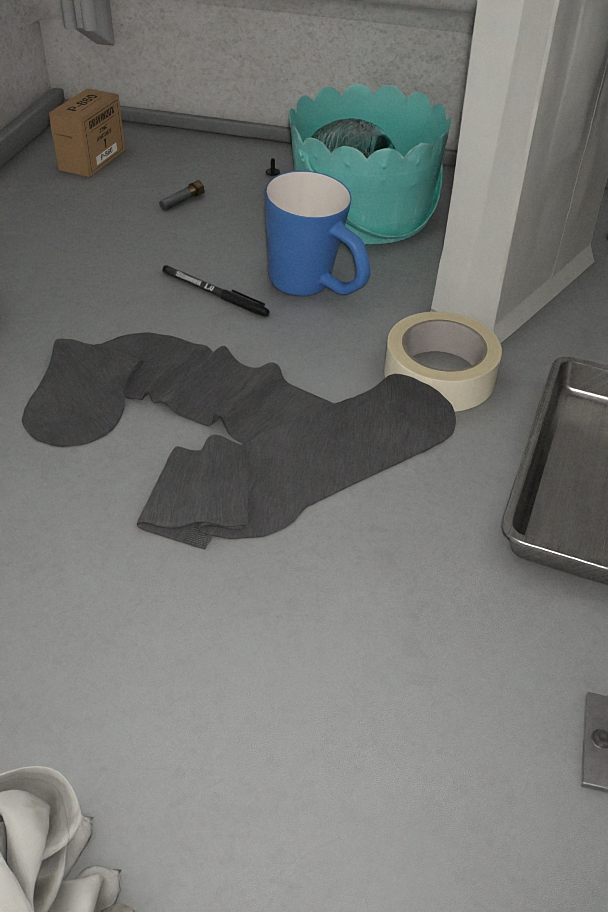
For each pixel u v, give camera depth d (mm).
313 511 733
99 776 563
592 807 554
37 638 637
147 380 848
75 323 916
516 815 549
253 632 646
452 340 880
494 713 601
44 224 1062
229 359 864
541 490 750
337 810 550
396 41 1112
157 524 711
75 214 1080
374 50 1127
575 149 823
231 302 944
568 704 607
